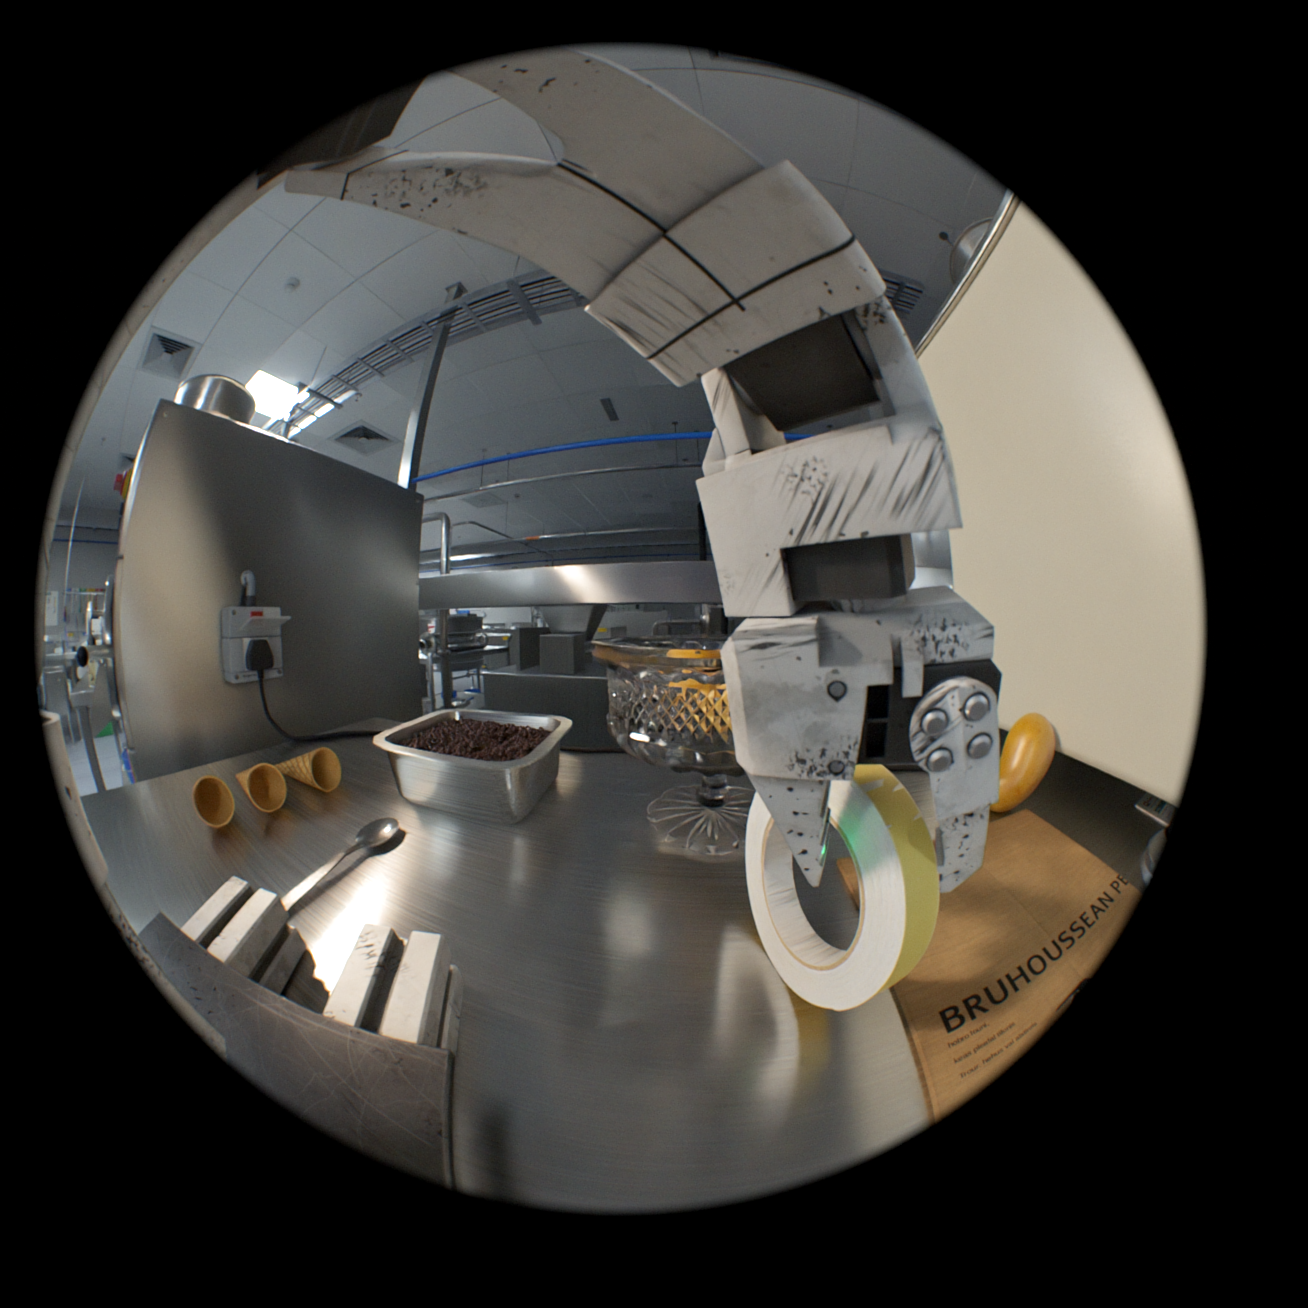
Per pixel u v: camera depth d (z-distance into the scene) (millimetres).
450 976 95
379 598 672
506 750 304
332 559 539
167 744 185
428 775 265
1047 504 151
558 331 1746
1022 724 170
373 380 1494
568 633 1721
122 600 120
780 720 76
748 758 84
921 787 260
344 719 563
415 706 781
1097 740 86
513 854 226
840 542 64
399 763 268
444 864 201
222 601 309
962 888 111
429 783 266
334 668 548
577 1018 92
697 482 84
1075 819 88
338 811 235
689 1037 79
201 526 254
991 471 227
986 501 249
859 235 675
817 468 60
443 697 1400
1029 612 197
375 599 660
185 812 120
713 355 57
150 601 173
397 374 1869
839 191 453
